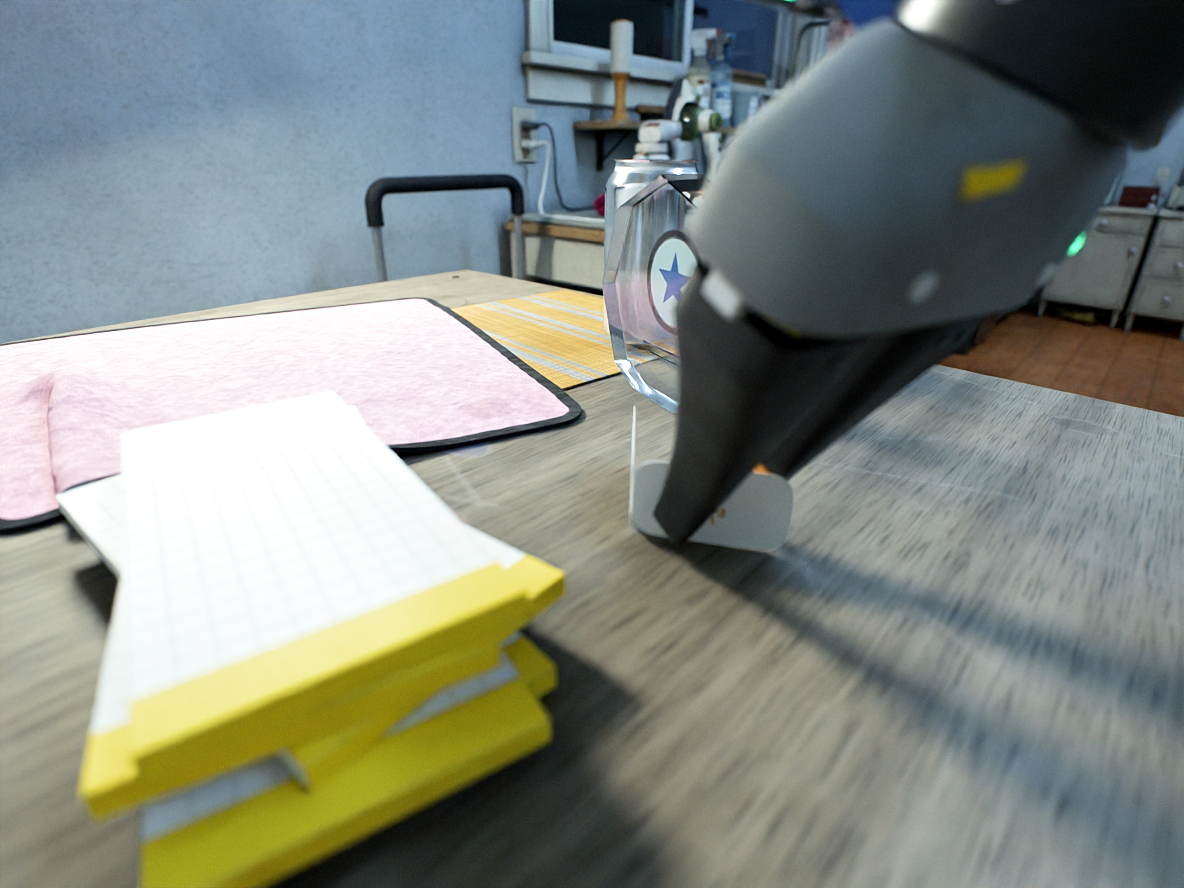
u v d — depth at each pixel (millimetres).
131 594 138
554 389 353
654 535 225
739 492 208
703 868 119
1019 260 132
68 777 134
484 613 134
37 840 121
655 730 148
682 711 153
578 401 346
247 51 990
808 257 104
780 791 133
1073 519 234
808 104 109
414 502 177
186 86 945
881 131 102
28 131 829
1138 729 146
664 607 189
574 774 137
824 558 212
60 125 851
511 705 137
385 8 1125
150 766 102
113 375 376
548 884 116
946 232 104
